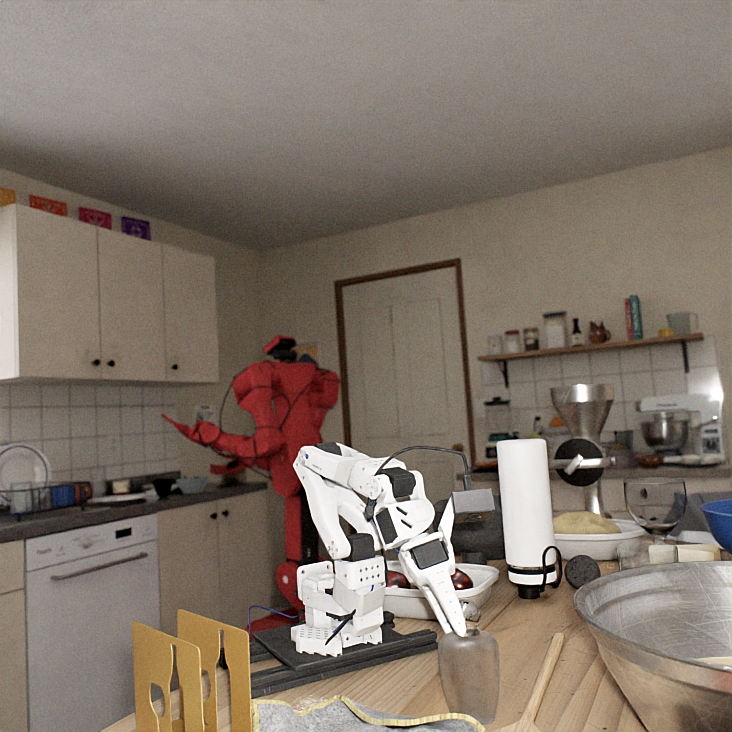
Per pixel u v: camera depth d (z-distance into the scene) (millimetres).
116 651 2510
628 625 650
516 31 2133
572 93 2578
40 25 1944
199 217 3774
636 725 588
